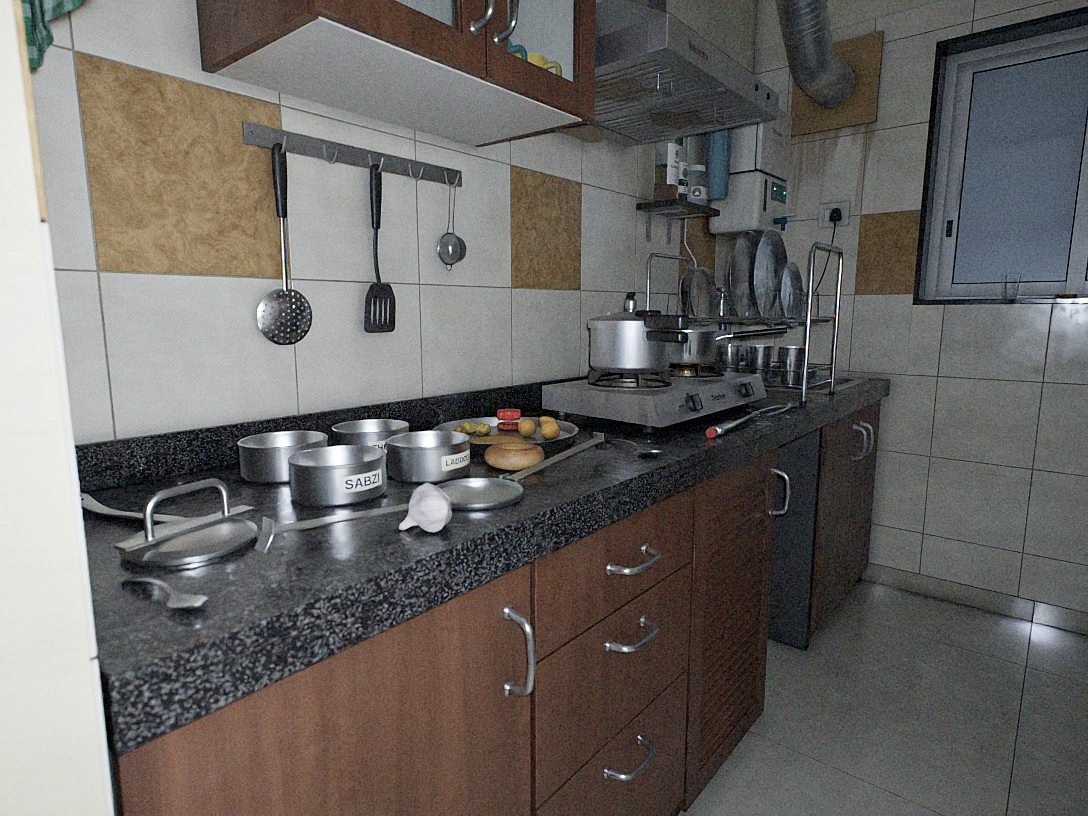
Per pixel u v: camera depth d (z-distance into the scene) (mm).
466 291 1498
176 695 498
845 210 2450
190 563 669
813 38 2100
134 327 975
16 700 419
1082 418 2084
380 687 685
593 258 1878
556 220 1729
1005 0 2089
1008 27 2089
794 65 2192
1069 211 2166
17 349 402
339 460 973
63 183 892
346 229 1238
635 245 2049
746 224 2314
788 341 2652
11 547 409
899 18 2278
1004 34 2119
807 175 2531
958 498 2330
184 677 501
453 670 770
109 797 468
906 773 1505
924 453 2383
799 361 1804
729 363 1927
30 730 426
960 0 2163
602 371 1480
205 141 1028
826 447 1940
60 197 891
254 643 543
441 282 1436
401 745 717
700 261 2412
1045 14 2031
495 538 768
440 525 747
